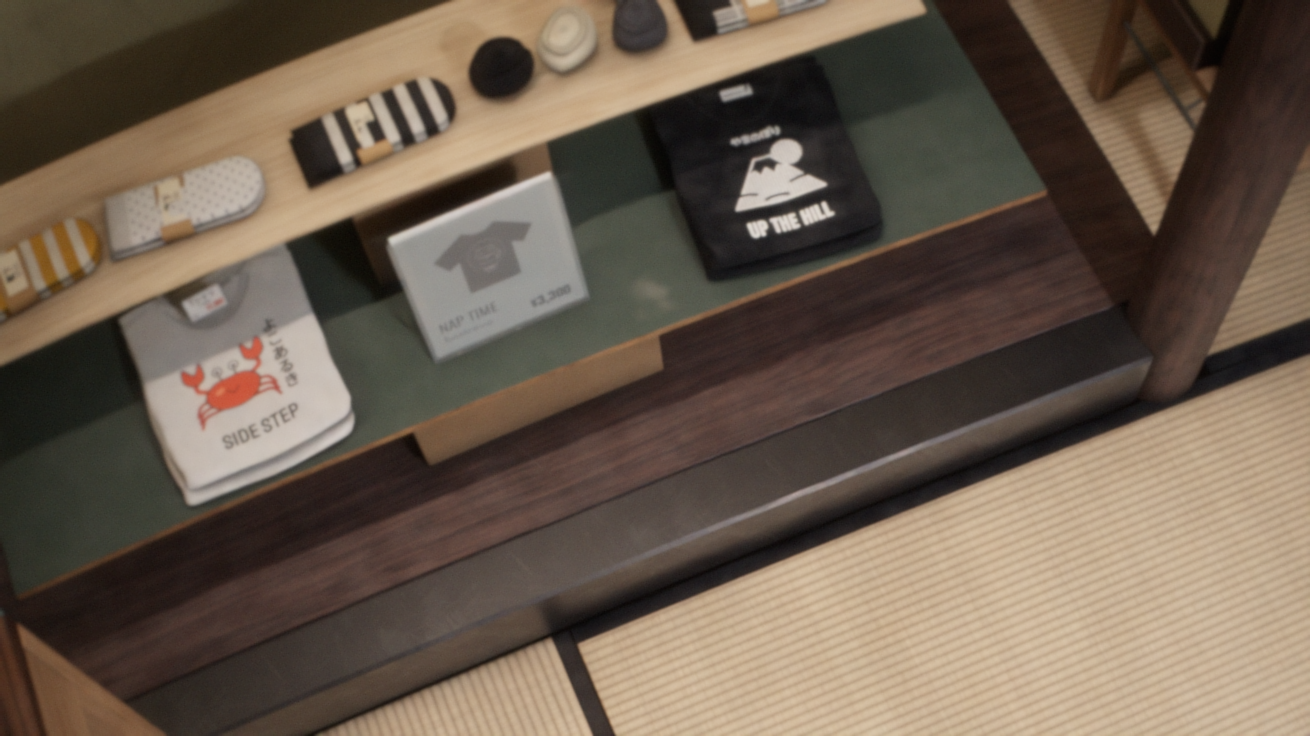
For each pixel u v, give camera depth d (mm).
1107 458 2365
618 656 2264
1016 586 2308
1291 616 2308
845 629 2283
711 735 2237
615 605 2270
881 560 2312
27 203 1771
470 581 2138
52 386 1970
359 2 2240
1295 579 2324
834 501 2258
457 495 2177
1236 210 1893
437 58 1832
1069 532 2332
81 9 1992
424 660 2154
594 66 1832
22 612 2117
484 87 1775
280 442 1918
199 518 1934
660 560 2188
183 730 2073
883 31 2143
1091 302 2283
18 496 1929
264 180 1774
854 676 2265
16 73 2038
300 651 2106
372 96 1789
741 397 2226
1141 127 2526
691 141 2045
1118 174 2499
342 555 2150
